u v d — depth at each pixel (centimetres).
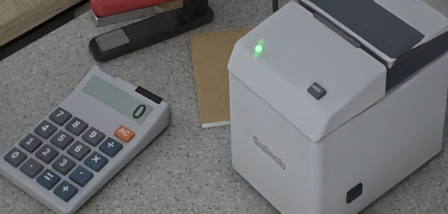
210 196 90.5
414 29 85.2
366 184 86.3
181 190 91.2
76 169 91.4
